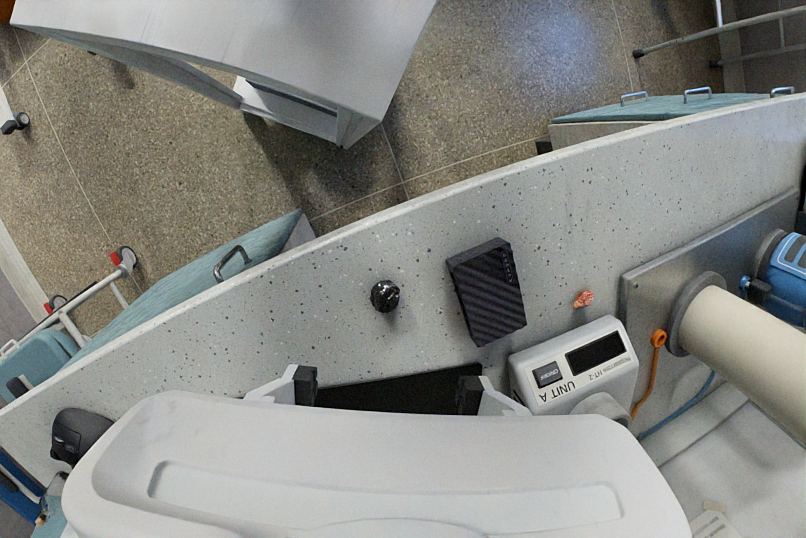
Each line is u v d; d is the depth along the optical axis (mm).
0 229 891
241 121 938
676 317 365
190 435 96
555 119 903
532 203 300
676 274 346
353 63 221
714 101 508
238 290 303
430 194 304
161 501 71
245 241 813
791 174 311
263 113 826
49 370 671
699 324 339
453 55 915
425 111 999
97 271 1075
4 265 903
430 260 315
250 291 305
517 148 1085
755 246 347
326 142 1011
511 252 295
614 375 331
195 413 107
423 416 118
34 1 135
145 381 336
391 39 214
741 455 408
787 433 372
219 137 949
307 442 101
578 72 960
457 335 359
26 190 867
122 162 919
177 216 1043
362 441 103
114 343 317
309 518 76
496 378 396
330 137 886
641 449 97
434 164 1086
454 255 315
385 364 364
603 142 278
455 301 339
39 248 979
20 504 669
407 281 322
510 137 1064
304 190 1074
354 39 212
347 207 1121
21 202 881
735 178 306
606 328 348
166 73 399
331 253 299
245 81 767
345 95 232
